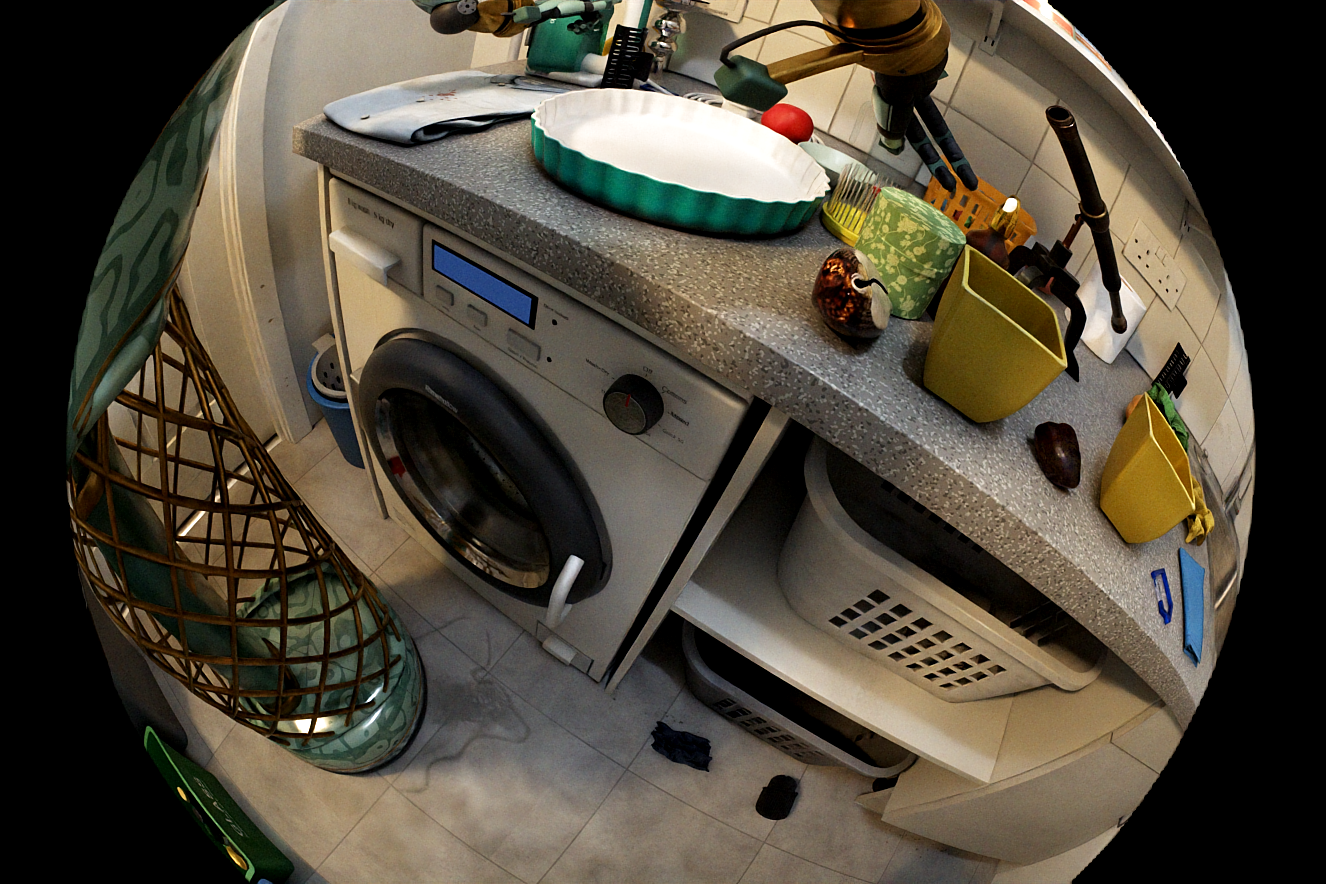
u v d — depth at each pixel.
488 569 0.855
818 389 0.335
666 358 0.446
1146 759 0.354
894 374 0.354
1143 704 0.366
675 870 0.832
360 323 0.695
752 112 0.667
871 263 0.336
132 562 0.288
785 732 0.844
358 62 0.698
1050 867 0.619
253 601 0.760
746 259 0.397
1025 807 0.566
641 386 0.459
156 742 0.413
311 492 1.133
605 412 0.484
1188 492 0.260
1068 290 0.416
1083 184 0.327
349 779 0.779
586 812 0.880
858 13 0.155
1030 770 0.537
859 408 0.326
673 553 0.649
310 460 1.182
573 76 0.619
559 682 1.039
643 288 0.358
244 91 0.484
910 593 0.552
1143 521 0.292
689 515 0.557
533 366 0.534
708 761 0.974
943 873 0.856
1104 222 0.346
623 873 0.810
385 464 0.826
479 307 0.524
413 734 0.861
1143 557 0.321
